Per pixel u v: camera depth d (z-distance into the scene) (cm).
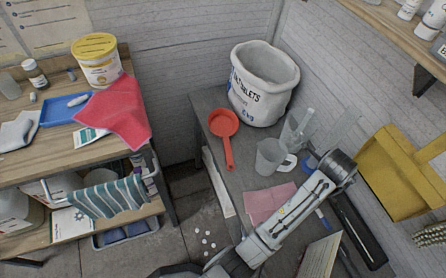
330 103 74.4
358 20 55.2
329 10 63.0
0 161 49.2
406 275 59.0
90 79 63.2
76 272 109.3
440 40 29.1
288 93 78.9
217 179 119.2
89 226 93.2
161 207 102.5
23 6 51.1
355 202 74.1
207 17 75.9
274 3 80.2
